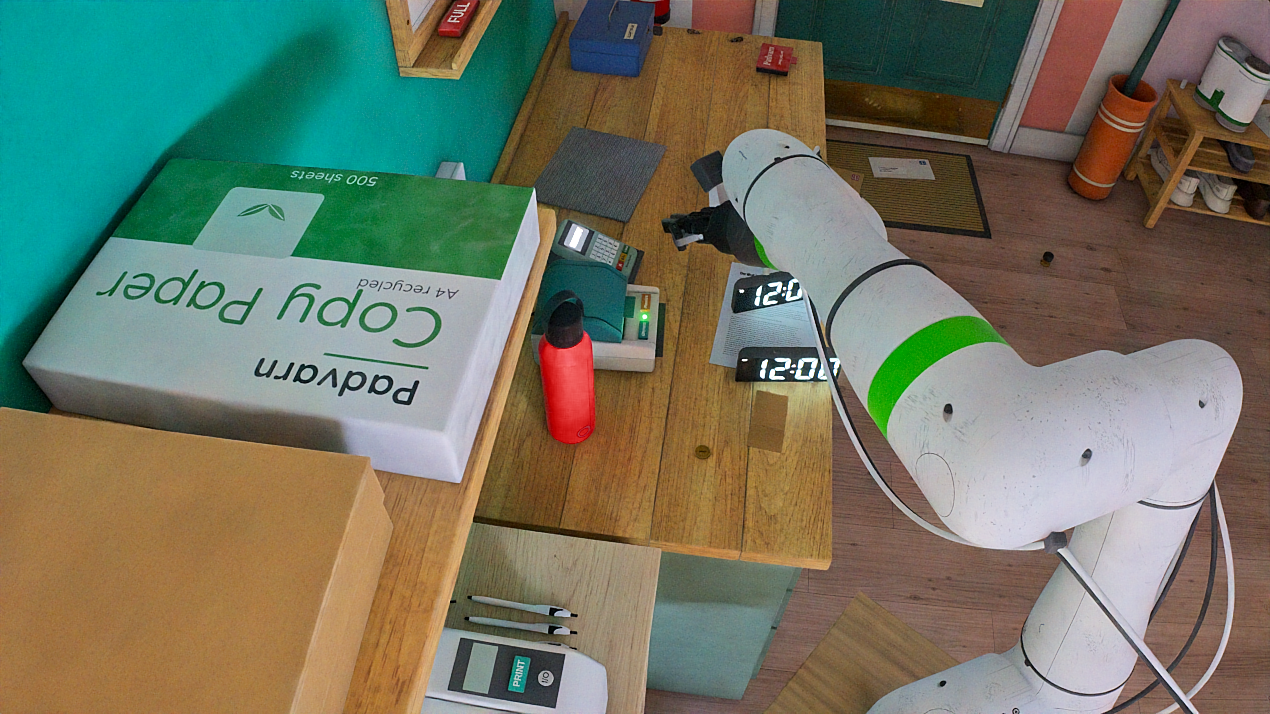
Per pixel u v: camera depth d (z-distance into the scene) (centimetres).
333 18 86.2
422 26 108.1
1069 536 196.6
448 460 46.6
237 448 41.0
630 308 129.9
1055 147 289.6
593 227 154.3
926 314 64.1
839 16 267.5
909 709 80.6
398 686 41.0
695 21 275.6
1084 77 267.4
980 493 55.4
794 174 82.1
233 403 45.9
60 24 47.0
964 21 261.3
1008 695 80.5
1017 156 294.2
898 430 62.7
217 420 47.8
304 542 37.9
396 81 106.8
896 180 281.0
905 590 187.9
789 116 178.3
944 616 183.7
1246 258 264.2
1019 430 55.3
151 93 58.2
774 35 276.4
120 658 33.6
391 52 103.6
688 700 171.5
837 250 74.3
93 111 52.0
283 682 33.6
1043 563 192.0
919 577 190.0
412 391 46.5
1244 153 253.3
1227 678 171.6
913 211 270.9
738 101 181.4
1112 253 262.6
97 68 51.5
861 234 75.0
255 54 72.1
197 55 63.2
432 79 120.1
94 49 50.8
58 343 48.2
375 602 43.8
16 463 39.8
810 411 128.8
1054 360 232.6
